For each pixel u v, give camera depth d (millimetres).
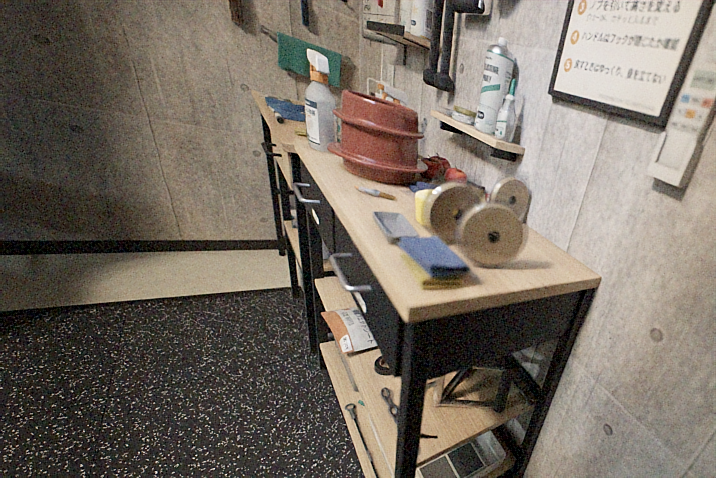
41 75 1076
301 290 1546
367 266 505
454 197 532
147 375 993
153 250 1452
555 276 601
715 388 538
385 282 435
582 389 767
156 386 974
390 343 471
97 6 1081
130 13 1126
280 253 1714
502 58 727
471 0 794
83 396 893
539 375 881
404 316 398
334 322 838
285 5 1350
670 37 502
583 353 748
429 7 952
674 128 503
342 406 963
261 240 1697
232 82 1359
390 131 696
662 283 582
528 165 799
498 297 488
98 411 874
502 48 722
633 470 688
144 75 1208
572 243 727
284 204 1282
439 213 526
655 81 528
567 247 740
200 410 955
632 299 632
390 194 706
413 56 1168
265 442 936
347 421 929
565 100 687
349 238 565
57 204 1224
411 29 968
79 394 895
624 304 647
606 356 699
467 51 922
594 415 750
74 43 1086
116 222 1342
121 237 1371
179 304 1254
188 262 1466
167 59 1224
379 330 504
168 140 1324
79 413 858
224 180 1492
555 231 761
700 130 477
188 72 1272
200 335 1167
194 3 1202
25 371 902
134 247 1409
